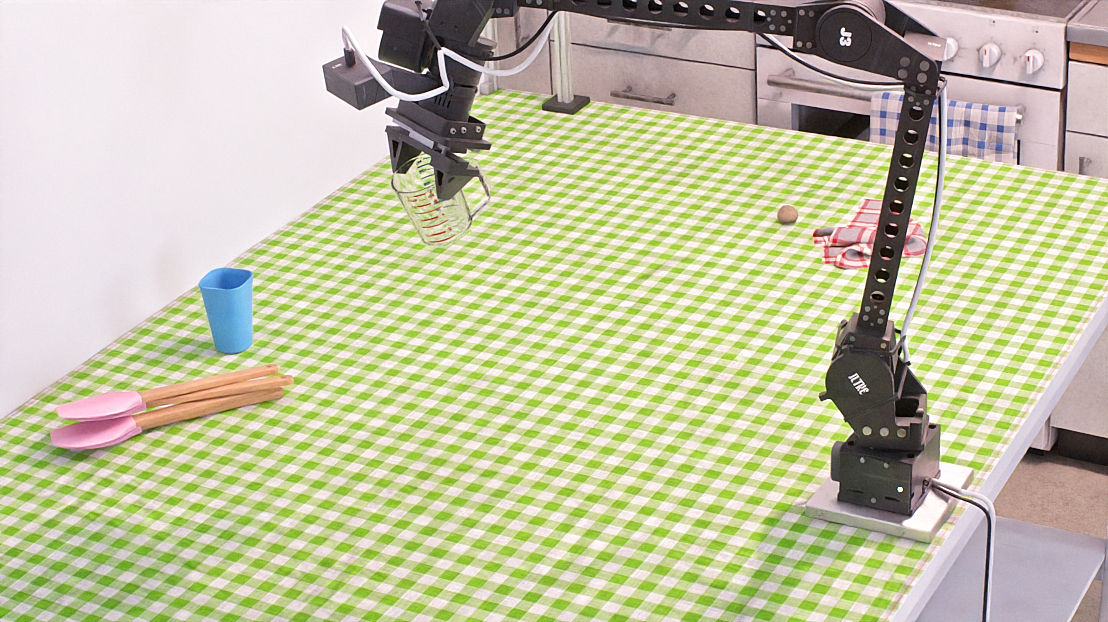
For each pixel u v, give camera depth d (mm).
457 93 2342
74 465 2641
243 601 2355
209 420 2725
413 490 2546
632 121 3544
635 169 3364
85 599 2373
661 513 2469
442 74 2309
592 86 4305
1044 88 3816
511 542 2433
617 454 2593
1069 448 4157
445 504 2514
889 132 3914
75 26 2752
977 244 3055
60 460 2654
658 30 4173
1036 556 3449
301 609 2336
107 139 2850
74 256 2832
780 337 2837
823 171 3317
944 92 2256
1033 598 3344
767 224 3155
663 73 4207
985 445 2558
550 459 2592
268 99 3157
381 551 2431
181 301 3038
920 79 2192
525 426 2666
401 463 2603
